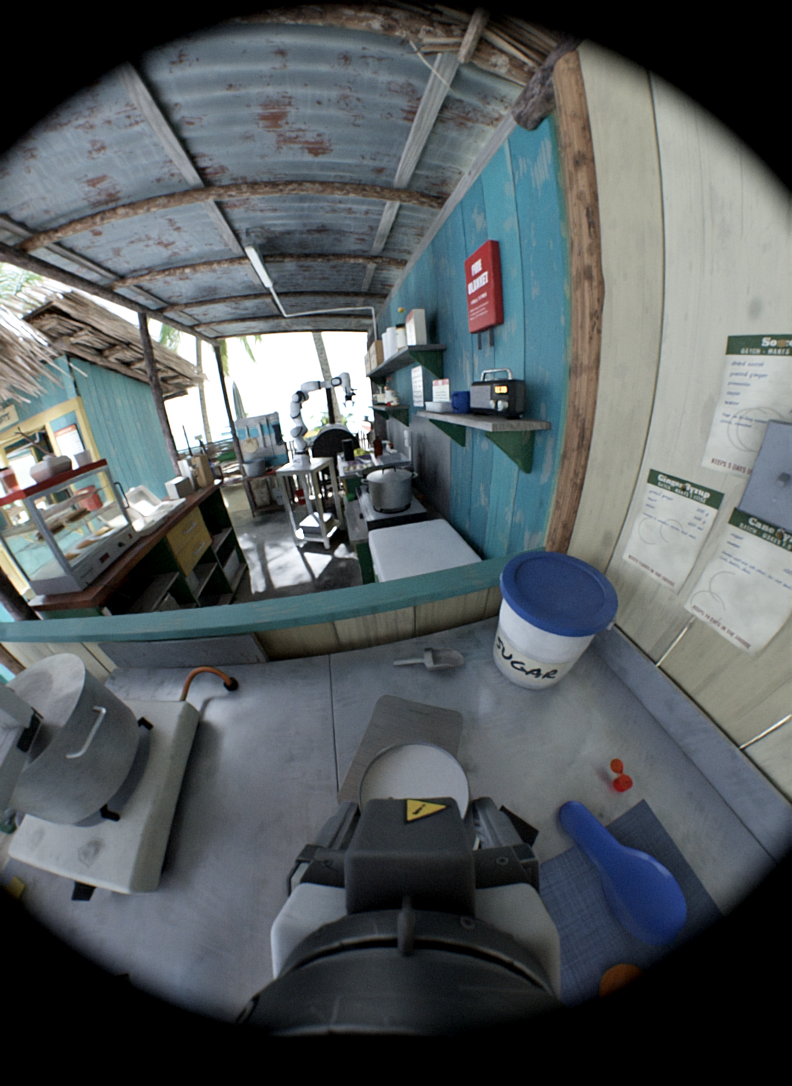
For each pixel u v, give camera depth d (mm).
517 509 859
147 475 2686
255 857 215
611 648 428
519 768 311
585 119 155
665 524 320
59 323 1116
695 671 260
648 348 282
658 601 341
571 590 392
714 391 206
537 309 538
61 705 185
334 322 2896
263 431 3514
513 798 272
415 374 1602
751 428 170
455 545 1162
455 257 796
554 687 427
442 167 600
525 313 584
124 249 798
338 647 636
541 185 342
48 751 142
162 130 287
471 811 97
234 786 308
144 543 1073
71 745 169
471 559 1055
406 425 1981
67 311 1093
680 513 291
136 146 311
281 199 765
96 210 487
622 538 417
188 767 325
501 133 347
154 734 317
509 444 696
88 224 490
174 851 199
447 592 567
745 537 195
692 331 206
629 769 252
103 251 736
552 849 194
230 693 479
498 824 72
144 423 2636
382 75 253
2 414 1345
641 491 362
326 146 502
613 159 170
